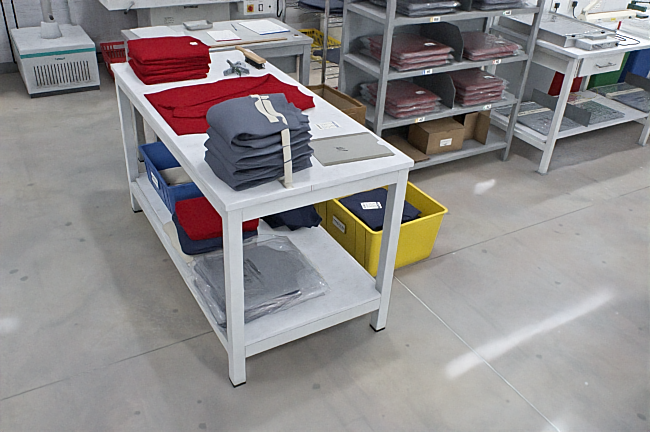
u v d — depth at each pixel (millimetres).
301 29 6268
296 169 2025
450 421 2203
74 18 5033
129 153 3109
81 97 4713
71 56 4629
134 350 2416
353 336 2563
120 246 3025
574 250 3238
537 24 3648
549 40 3714
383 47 3149
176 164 3242
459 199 3649
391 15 3045
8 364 2309
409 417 2208
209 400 2221
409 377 2379
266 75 2763
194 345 2461
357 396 2280
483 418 2223
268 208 1926
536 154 4285
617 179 4017
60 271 2823
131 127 3044
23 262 2864
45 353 2371
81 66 4704
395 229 2313
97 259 2920
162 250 3017
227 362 2391
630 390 2382
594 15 4230
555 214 3561
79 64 4690
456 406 2265
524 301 2834
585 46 3617
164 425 2113
